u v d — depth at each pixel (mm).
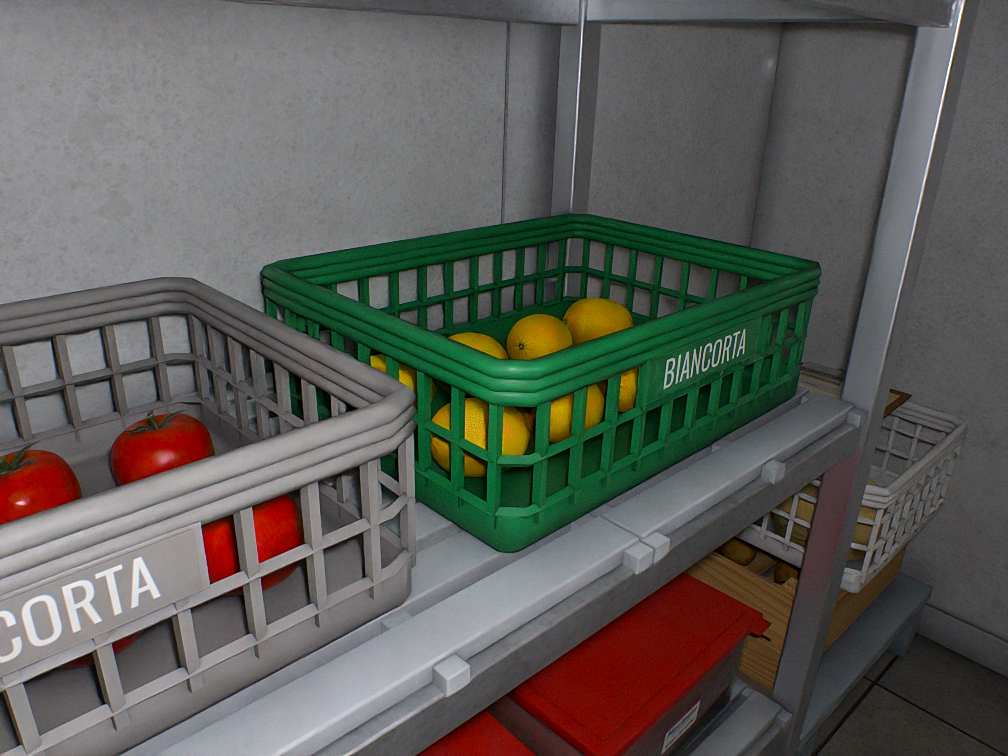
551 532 496
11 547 262
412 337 473
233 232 686
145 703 327
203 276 679
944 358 1142
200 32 613
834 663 1044
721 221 1244
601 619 478
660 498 546
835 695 990
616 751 648
